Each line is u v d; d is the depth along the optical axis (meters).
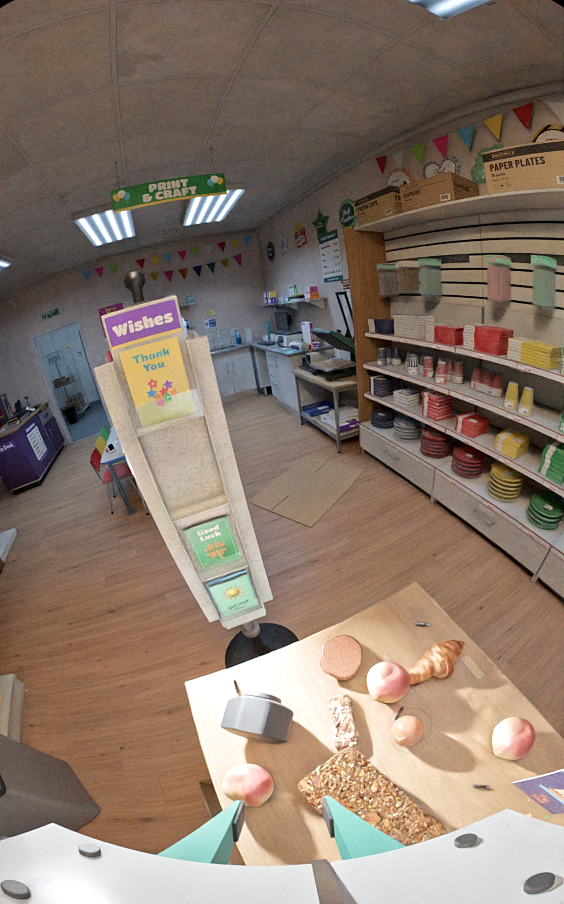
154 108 0.830
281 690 0.520
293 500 2.538
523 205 0.926
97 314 4.053
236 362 4.787
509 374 1.610
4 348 3.575
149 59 0.426
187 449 0.708
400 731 0.372
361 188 2.018
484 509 1.713
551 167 0.567
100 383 0.564
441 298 1.881
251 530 0.892
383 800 0.273
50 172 1.054
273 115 1.138
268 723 0.401
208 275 4.451
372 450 2.817
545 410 1.374
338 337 2.693
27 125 0.514
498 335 1.353
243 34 0.379
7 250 1.869
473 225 1.345
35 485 3.508
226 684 0.541
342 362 2.983
